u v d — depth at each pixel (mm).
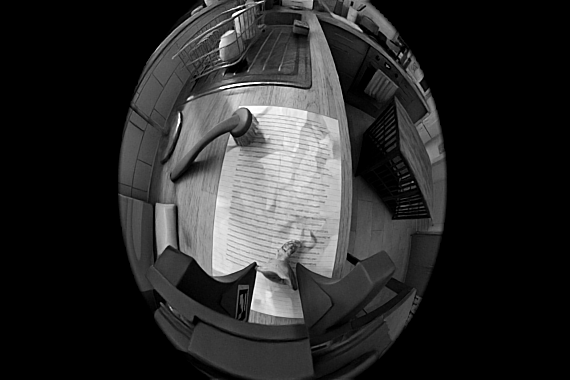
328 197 152
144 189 141
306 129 171
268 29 278
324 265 136
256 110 180
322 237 143
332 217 147
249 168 161
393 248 896
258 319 121
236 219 150
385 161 603
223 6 180
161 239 134
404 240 889
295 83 186
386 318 81
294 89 188
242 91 191
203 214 151
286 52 225
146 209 122
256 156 164
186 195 157
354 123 1205
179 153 174
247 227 148
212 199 155
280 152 164
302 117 175
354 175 1086
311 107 179
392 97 702
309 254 140
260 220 149
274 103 182
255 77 196
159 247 128
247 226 148
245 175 160
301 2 386
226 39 148
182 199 156
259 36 260
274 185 157
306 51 216
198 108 193
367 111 1192
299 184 156
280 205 152
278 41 244
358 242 961
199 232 146
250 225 148
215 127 132
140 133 101
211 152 169
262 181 158
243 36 206
